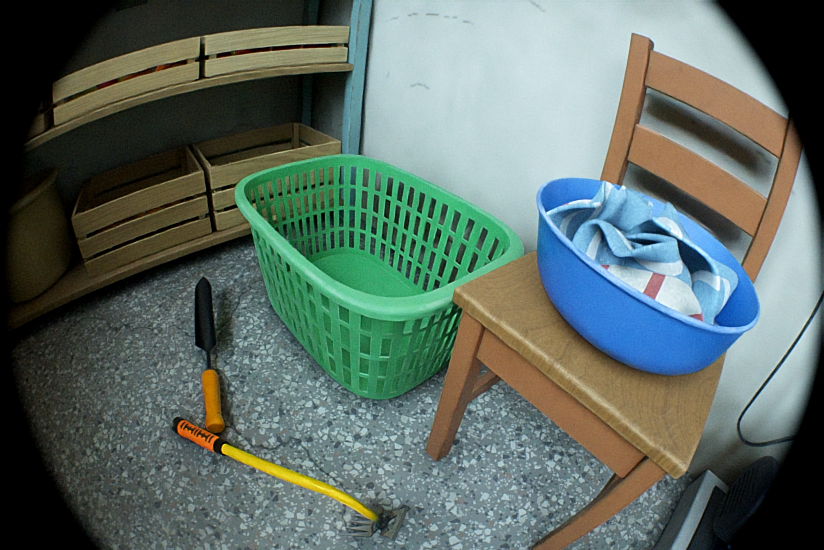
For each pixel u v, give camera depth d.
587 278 0.246
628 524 0.437
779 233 0.307
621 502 0.277
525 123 0.607
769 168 0.294
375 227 1.086
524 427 0.604
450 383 0.441
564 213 0.307
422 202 0.894
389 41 0.783
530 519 0.462
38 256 0.525
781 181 0.242
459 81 0.681
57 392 0.465
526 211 0.674
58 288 0.606
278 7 0.870
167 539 0.346
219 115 0.970
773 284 0.332
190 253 0.902
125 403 0.512
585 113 0.511
